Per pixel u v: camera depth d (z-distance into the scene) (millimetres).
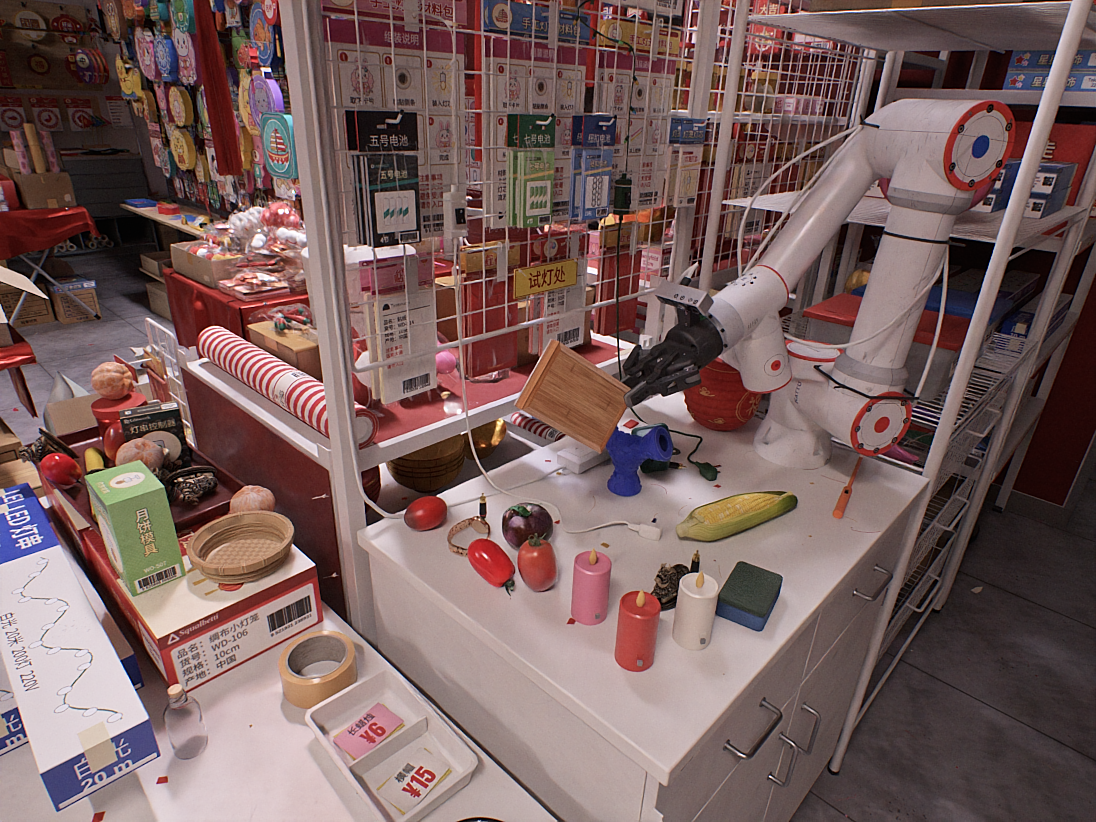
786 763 1194
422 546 1001
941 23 1240
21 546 987
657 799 723
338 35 821
